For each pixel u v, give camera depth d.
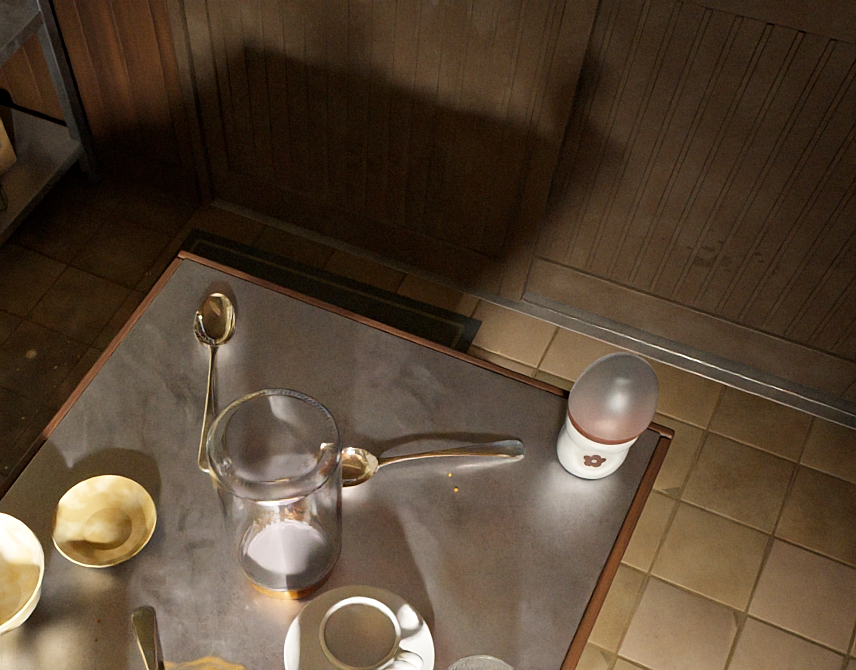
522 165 1.734
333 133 1.890
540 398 0.810
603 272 1.910
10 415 1.977
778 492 1.797
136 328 0.870
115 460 0.804
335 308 0.870
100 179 2.288
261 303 0.876
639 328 1.980
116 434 0.817
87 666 0.720
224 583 0.746
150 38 1.874
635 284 1.897
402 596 0.732
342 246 2.141
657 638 1.676
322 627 0.656
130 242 2.186
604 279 1.917
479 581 0.735
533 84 1.580
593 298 1.970
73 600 0.746
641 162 1.655
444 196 1.886
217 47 1.847
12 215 2.049
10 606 0.734
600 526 0.751
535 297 2.043
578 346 1.981
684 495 1.805
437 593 0.732
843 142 1.454
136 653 0.722
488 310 2.038
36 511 0.785
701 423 1.877
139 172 2.236
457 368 0.830
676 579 1.726
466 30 1.556
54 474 0.801
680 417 1.886
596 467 0.750
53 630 0.735
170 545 0.764
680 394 1.912
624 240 1.814
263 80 1.858
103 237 2.198
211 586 0.745
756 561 1.734
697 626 1.683
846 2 1.284
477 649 0.709
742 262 1.727
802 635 1.666
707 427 1.875
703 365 1.938
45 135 2.162
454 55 1.609
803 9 1.317
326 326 0.859
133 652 0.723
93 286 2.131
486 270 1.996
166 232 2.196
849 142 1.449
